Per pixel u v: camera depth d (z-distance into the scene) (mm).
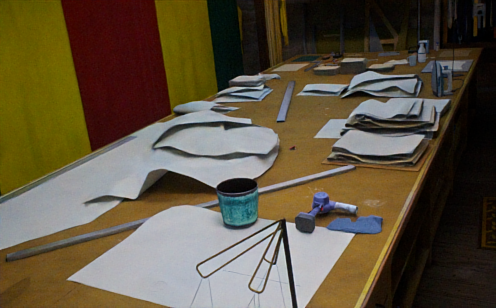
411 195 2484
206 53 6947
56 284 2071
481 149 5289
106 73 5310
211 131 3515
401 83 4345
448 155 4010
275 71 6111
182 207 2606
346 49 8156
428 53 6040
